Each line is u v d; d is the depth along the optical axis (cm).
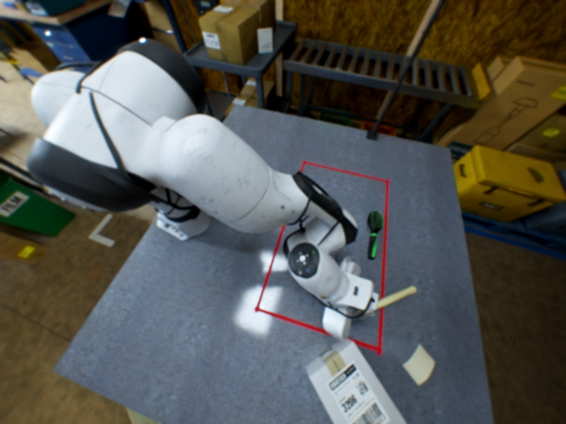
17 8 158.9
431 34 145.6
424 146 102.6
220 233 76.7
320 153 98.7
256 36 129.2
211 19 112.9
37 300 132.1
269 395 53.5
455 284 68.6
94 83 18.0
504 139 149.4
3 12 158.6
